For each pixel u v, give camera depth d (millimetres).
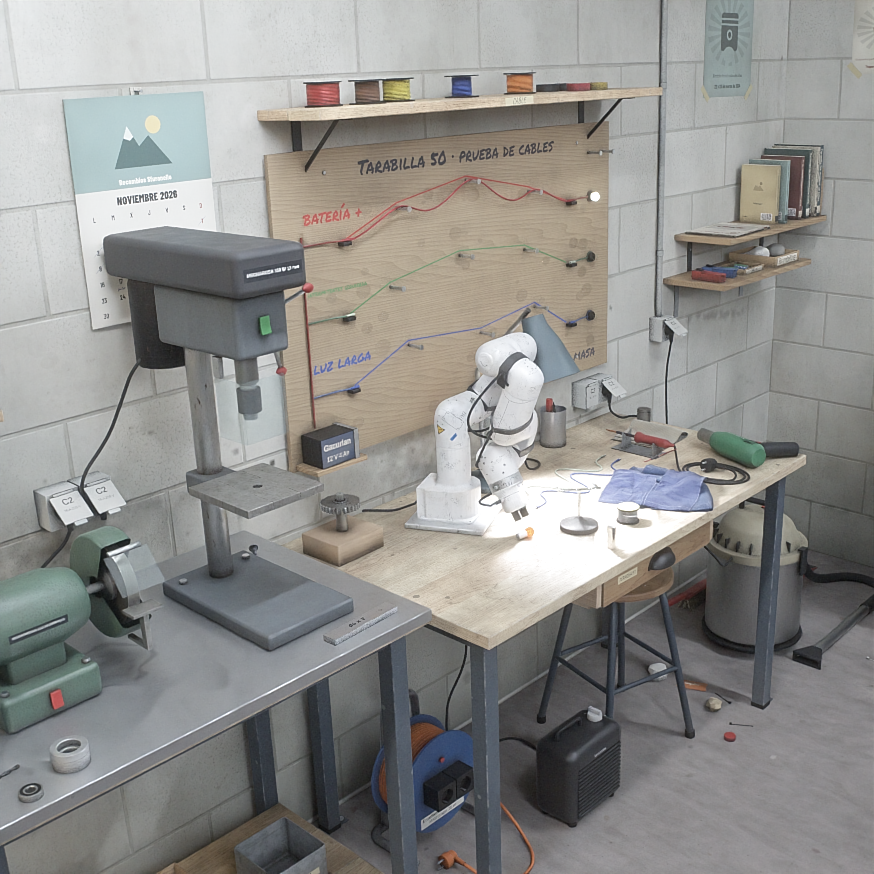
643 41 3141
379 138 2490
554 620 3387
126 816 2344
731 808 2757
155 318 2004
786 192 3568
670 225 3427
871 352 3818
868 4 3518
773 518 2989
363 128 2450
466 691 3133
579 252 3075
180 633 1983
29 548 2058
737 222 3664
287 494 1935
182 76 2097
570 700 3266
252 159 2252
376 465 2690
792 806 2753
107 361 2102
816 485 4100
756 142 3715
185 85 2106
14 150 1889
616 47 3055
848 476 3999
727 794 2812
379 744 2902
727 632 3451
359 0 2370
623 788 2855
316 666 1856
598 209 3100
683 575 3931
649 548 2437
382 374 2610
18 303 1950
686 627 3658
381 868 2600
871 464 3924
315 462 2445
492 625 2115
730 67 3504
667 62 3247
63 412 2056
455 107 2366
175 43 2072
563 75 2913
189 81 2110
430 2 2520
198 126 2136
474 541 2493
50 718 1728
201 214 2181
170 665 1875
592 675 3395
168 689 1801
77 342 2049
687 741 3042
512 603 2198
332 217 2405
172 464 2257
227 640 1953
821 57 3674
